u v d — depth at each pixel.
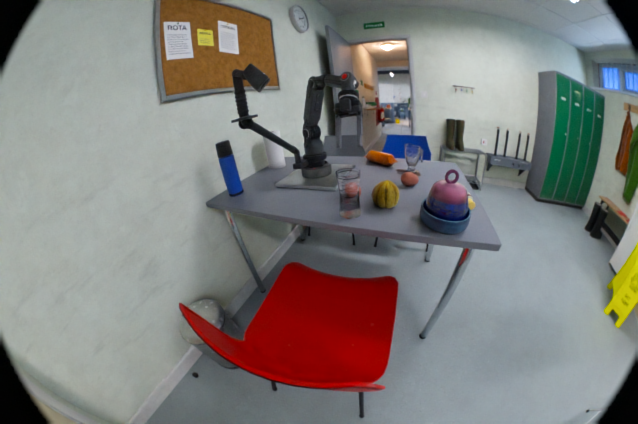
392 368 0.687
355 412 0.522
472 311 0.827
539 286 0.734
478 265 1.107
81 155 0.291
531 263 0.924
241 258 1.134
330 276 0.747
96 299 0.333
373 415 0.495
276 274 1.361
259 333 0.524
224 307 0.997
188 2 0.435
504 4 0.677
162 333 0.596
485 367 0.515
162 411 0.385
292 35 1.251
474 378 0.494
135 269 0.525
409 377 0.623
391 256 1.382
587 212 0.982
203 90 0.714
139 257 0.547
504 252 1.124
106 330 0.336
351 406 0.551
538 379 0.272
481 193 1.999
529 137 1.594
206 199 0.872
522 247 1.094
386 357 0.412
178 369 0.611
